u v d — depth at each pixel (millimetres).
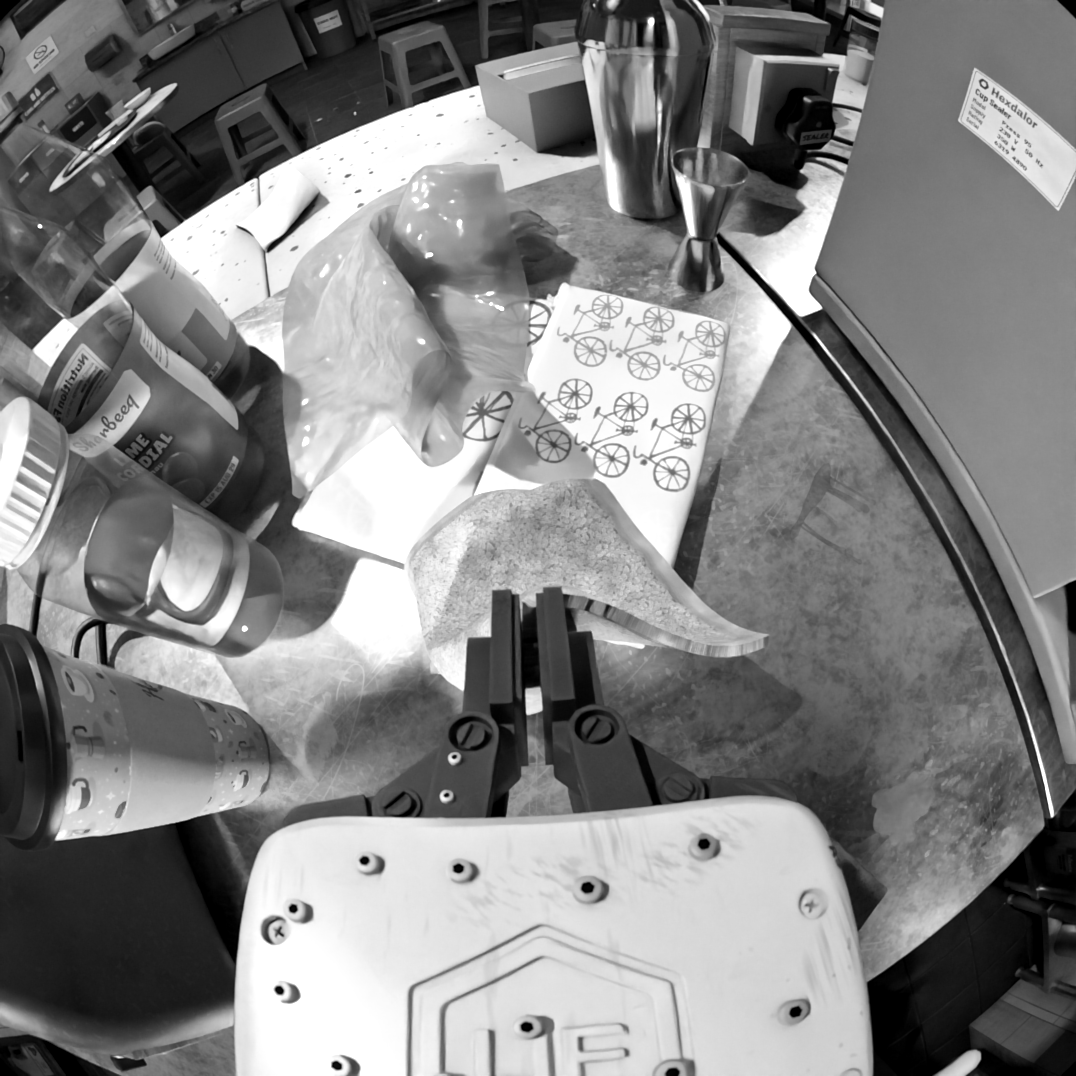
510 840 75
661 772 105
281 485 299
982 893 764
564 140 411
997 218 128
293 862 70
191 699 209
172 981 143
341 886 68
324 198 433
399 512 270
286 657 264
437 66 1954
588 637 139
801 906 63
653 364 281
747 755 225
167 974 144
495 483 264
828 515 257
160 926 163
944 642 226
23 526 114
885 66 125
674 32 187
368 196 421
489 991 55
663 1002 52
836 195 341
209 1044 179
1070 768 183
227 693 261
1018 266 131
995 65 72
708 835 72
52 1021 63
